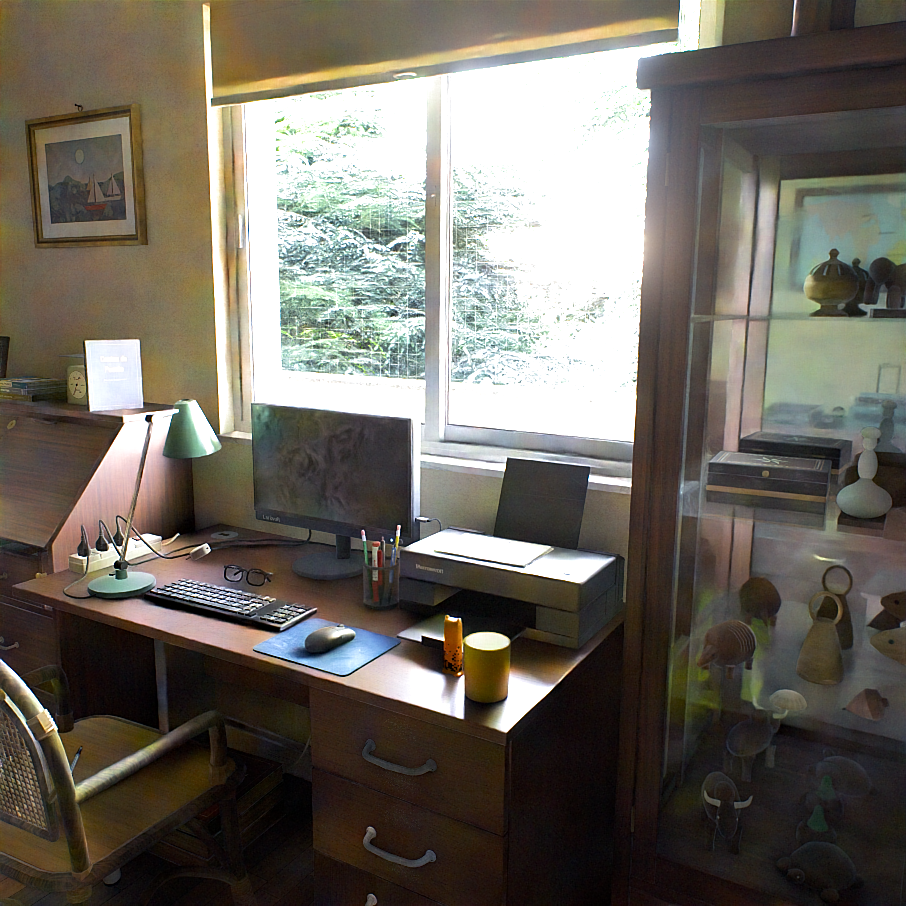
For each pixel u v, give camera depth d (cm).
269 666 157.9
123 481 234.7
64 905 199.6
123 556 194.7
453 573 175.3
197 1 229.5
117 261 261.5
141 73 244.1
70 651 225.5
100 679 234.7
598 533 193.4
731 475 151.8
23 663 233.0
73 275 273.1
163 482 246.9
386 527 200.9
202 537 238.4
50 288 280.0
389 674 153.1
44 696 230.2
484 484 206.8
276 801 231.8
